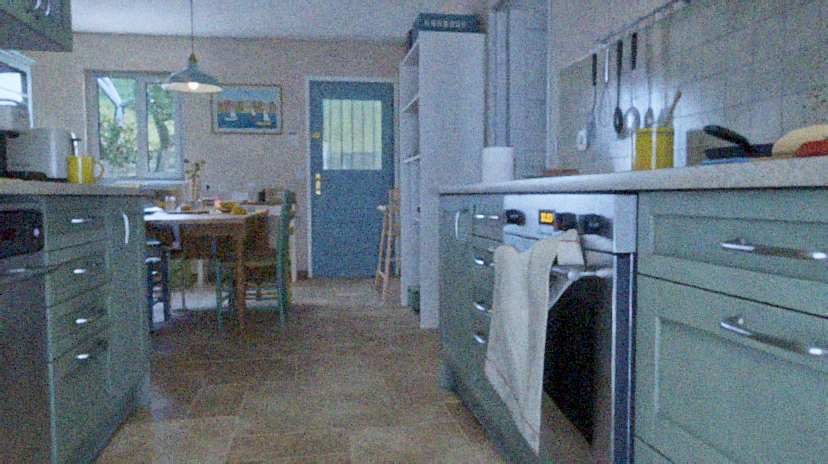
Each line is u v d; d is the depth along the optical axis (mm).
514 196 1522
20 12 1906
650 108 1972
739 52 1561
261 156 6130
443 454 1972
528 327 1275
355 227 6347
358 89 6262
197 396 2562
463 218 2228
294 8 5071
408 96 4561
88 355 1707
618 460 1064
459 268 2300
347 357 3163
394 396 2544
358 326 3915
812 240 679
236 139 6078
